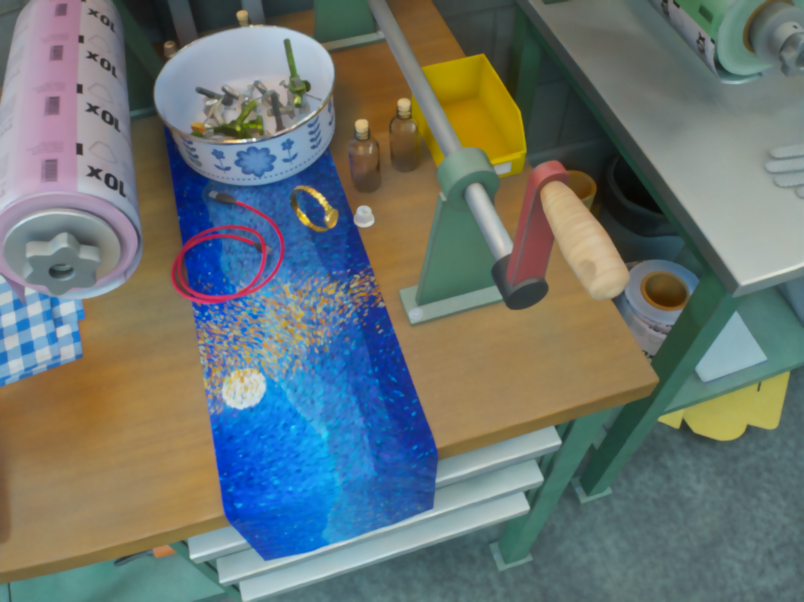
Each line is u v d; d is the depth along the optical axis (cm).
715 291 84.7
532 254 49.3
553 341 73.0
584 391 69.5
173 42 103.4
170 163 90.1
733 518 147.0
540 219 46.1
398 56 70.7
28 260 53.8
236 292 77.6
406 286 77.6
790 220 82.0
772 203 83.7
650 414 113.7
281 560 83.1
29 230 54.2
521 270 50.7
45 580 125.4
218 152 81.0
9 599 122.7
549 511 113.8
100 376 71.9
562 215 41.1
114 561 127.2
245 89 98.0
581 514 149.0
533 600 139.1
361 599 140.1
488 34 126.6
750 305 157.9
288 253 80.8
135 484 65.0
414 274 78.6
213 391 70.4
